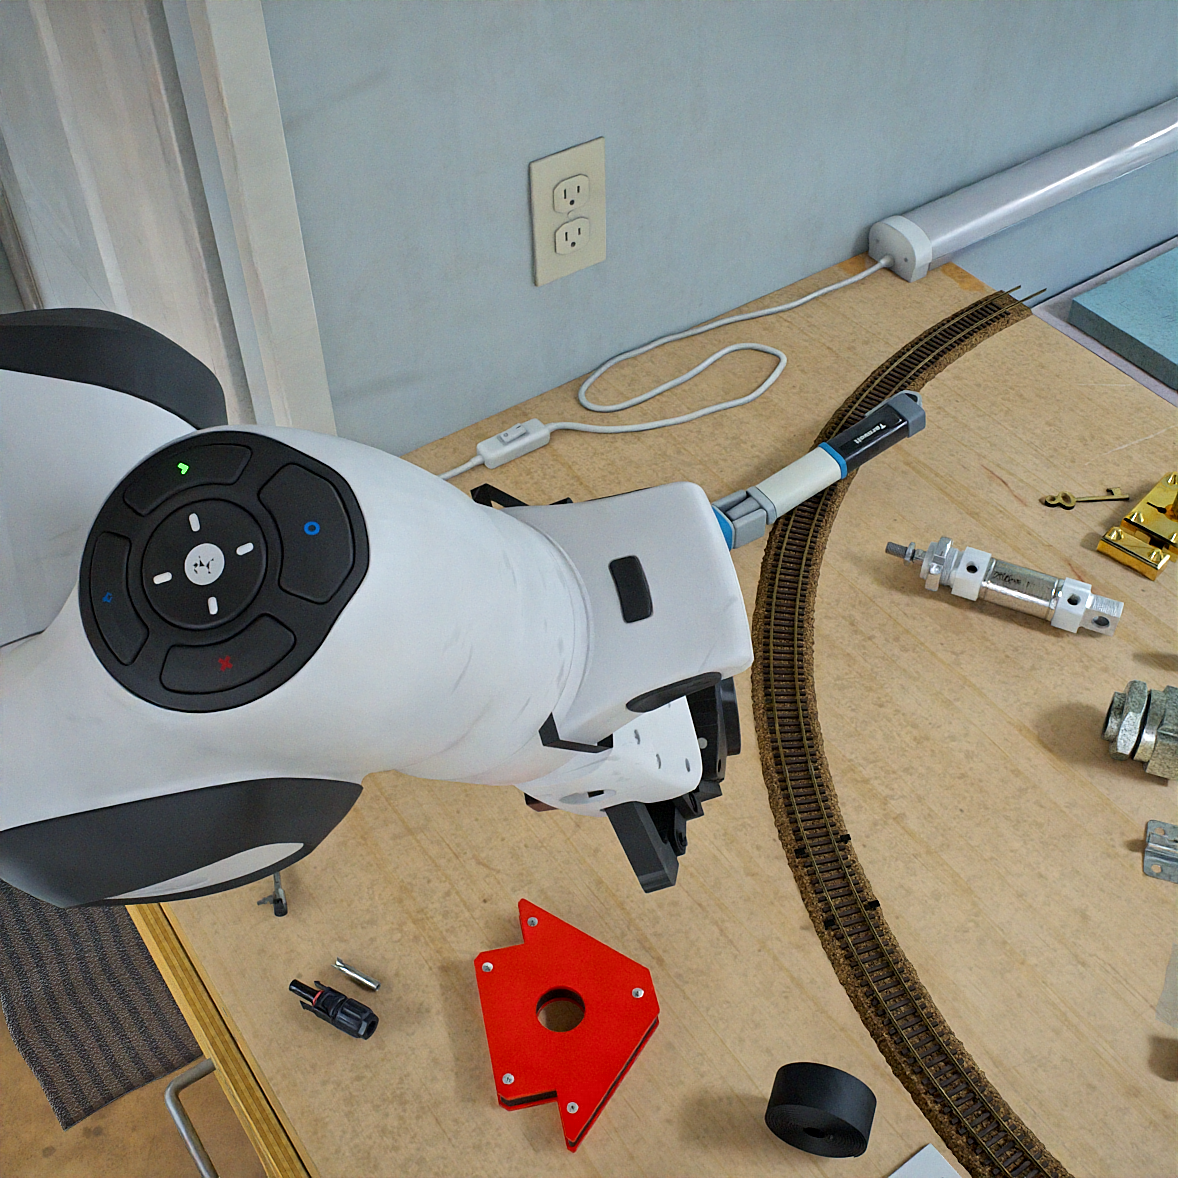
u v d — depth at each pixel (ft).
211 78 3.040
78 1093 6.251
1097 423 4.029
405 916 2.967
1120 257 5.631
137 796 1.241
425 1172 2.594
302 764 1.237
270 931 2.947
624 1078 2.713
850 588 3.598
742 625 1.493
